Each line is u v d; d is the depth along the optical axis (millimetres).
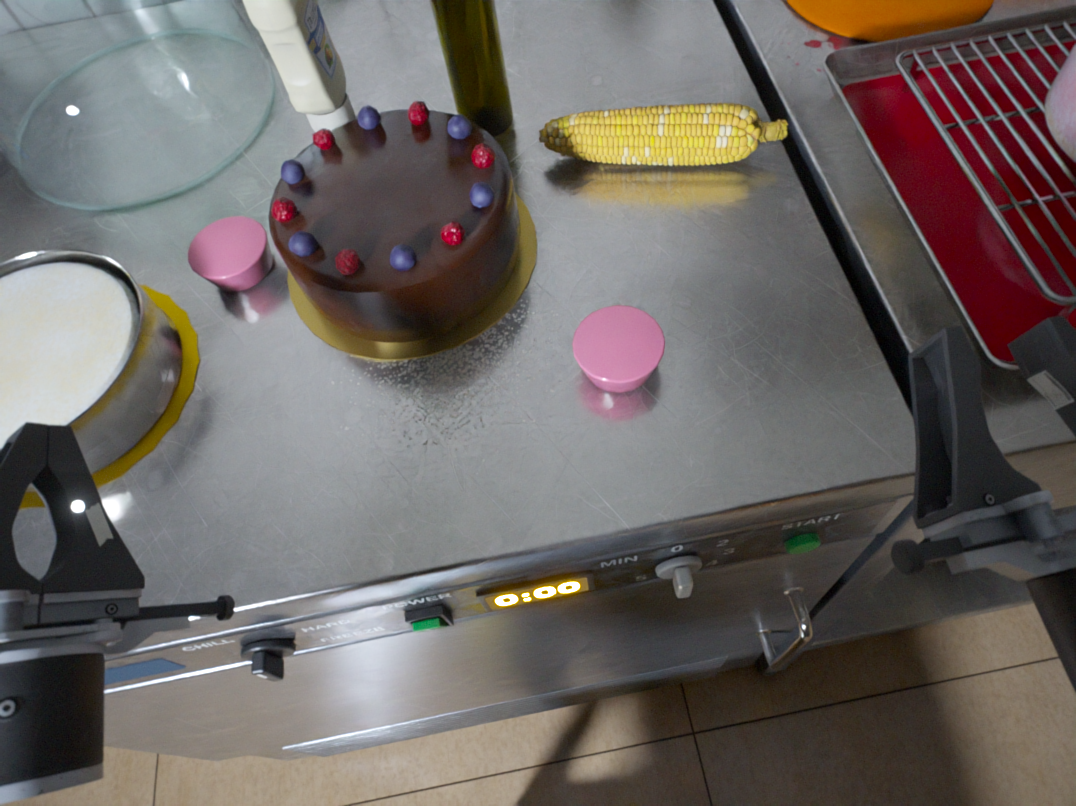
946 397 326
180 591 478
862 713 1223
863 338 530
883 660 1260
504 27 740
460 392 535
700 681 1267
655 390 523
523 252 592
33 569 494
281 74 613
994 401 498
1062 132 541
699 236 588
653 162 618
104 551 346
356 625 540
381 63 727
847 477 480
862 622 1084
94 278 548
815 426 500
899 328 534
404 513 492
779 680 1258
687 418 510
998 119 572
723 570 595
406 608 526
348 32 756
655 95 673
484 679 804
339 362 556
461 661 707
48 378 506
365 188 542
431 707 893
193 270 577
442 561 474
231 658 555
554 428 515
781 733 1218
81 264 572
